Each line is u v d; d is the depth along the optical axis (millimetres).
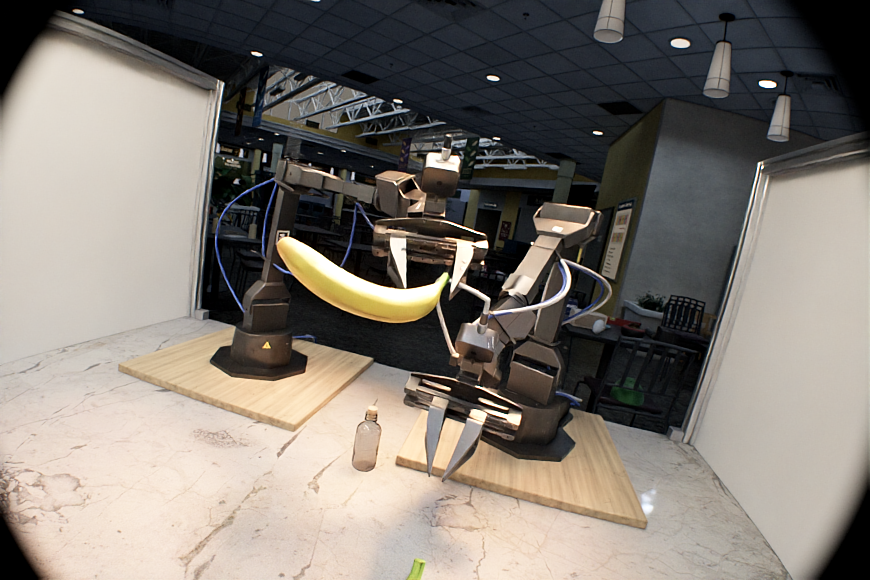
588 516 618
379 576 445
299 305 4881
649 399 2408
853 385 498
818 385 576
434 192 531
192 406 715
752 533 616
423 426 779
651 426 3199
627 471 775
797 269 688
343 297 411
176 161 1017
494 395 511
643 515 612
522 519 589
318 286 405
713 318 5577
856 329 514
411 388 526
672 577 504
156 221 1000
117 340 912
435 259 546
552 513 613
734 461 758
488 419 542
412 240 529
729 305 877
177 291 1127
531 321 634
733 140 5566
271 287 878
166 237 1045
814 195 664
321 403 799
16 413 553
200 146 1085
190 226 1122
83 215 798
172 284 1103
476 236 548
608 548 550
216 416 701
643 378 4532
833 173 611
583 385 3919
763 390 722
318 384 873
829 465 506
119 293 935
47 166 693
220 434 652
